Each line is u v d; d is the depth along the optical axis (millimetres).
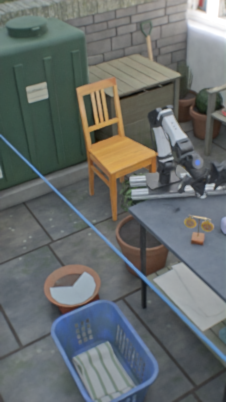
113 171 3257
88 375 2465
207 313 2442
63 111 3626
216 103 4256
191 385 2406
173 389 2394
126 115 3922
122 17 4205
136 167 3383
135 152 3444
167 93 4036
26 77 3323
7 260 3249
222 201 2403
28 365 2558
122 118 3916
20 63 3247
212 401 2330
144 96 3920
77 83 3552
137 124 4033
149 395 2375
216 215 2314
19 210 3708
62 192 3876
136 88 3789
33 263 3207
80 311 2506
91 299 2757
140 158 3372
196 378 2436
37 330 2746
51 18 3704
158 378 2449
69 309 2802
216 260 2060
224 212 2329
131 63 4253
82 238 3390
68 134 3760
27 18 3396
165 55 4658
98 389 2397
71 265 2999
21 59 3236
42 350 2631
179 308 2516
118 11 4142
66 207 3705
